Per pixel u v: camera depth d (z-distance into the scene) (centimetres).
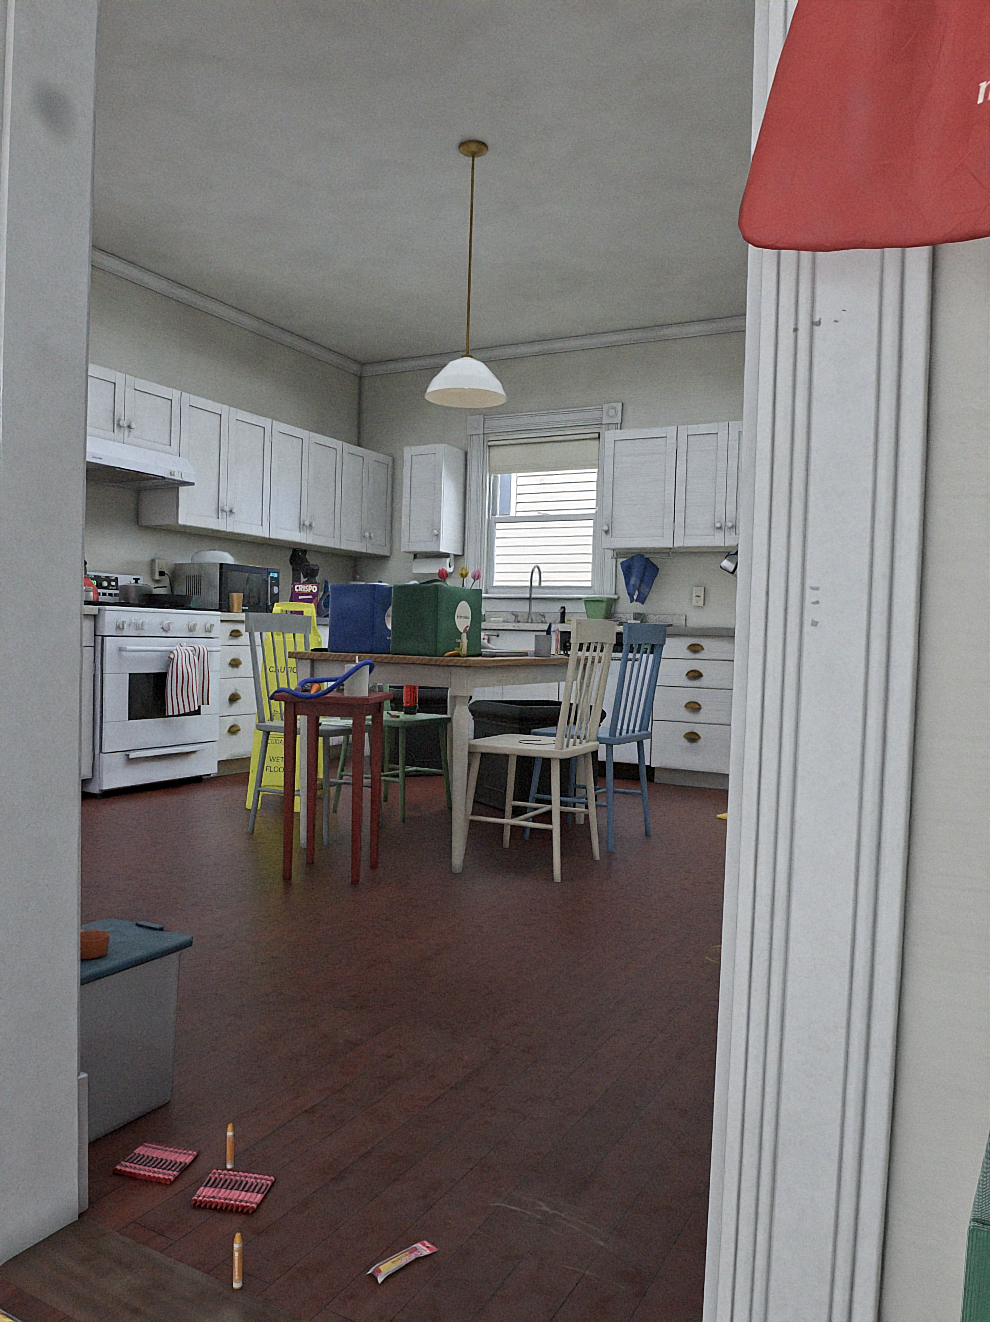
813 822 70.6
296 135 384.8
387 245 494.4
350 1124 160.9
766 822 71.8
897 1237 69.7
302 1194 139.9
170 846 362.6
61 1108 128.0
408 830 407.2
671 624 601.6
